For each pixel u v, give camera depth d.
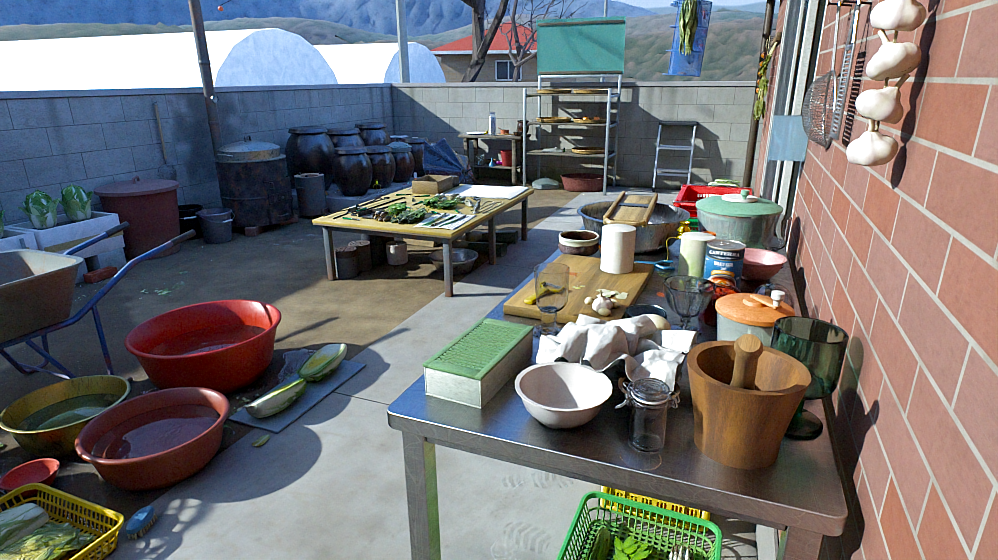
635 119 6.744
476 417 0.888
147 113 4.643
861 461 0.739
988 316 0.445
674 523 1.704
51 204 3.701
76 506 1.820
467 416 0.891
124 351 2.865
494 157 7.556
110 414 2.030
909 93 0.729
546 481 1.913
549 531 1.702
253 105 5.644
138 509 1.806
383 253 4.204
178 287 3.736
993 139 0.474
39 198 3.670
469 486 1.892
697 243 1.436
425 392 0.960
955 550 0.451
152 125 4.695
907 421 0.592
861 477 0.730
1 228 3.491
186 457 1.868
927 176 0.623
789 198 2.888
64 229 3.708
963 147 0.534
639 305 1.234
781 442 0.822
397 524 1.733
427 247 4.576
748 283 1.451
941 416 0.509
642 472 0.763
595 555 1.568
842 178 1.101
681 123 6.452
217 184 5.356
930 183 0.611
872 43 0.983
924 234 0.610
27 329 2.242
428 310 3.328
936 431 0.516
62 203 3.854
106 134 4.361
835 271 1.057
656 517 1.667
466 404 0.920
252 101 5.626
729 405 0.730
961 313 0.494
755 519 0.753
